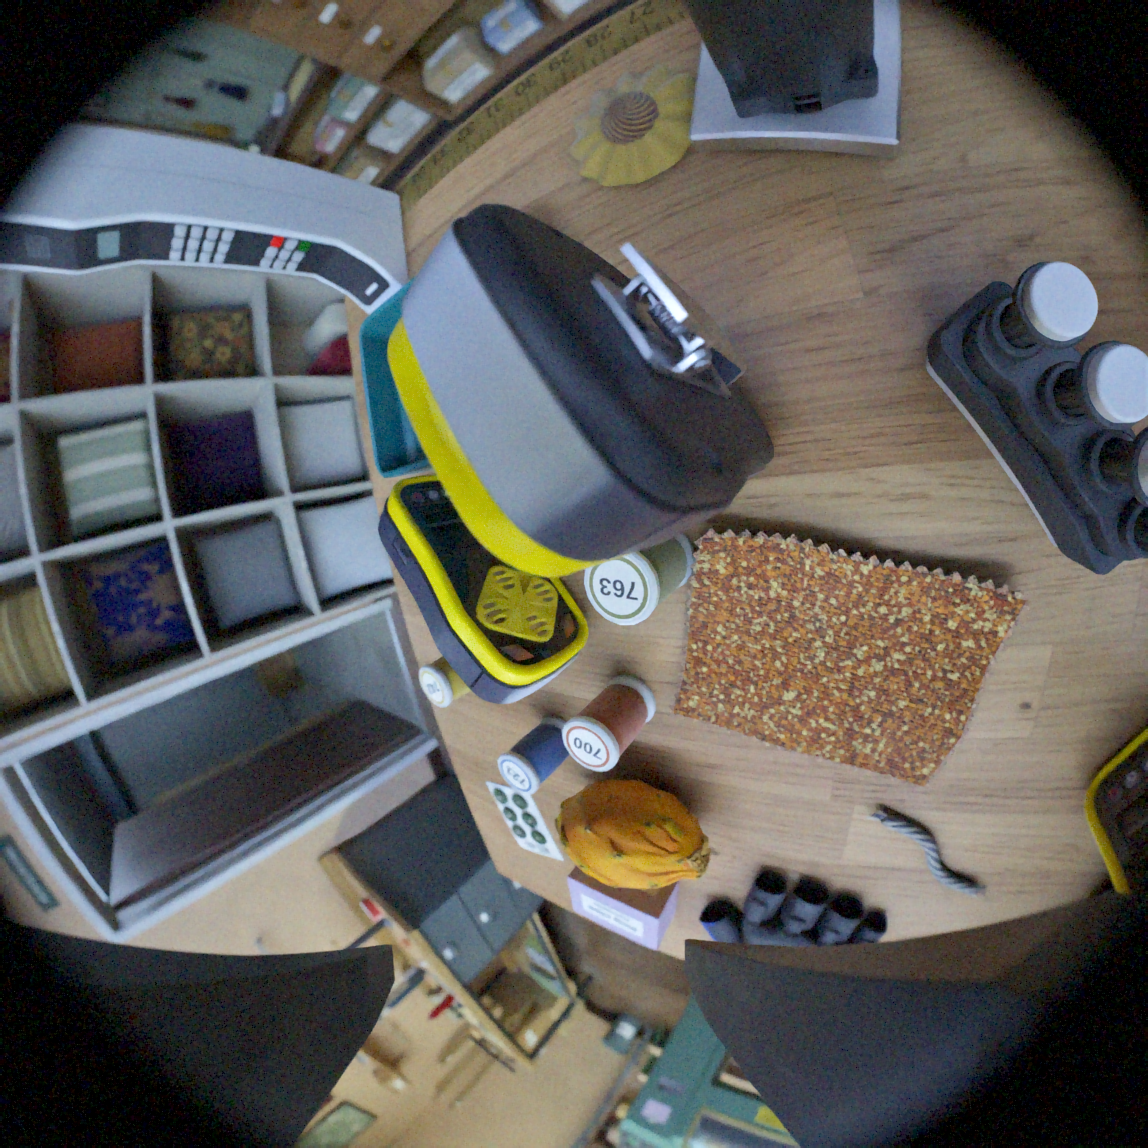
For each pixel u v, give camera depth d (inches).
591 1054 83.37
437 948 52.18
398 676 94.01
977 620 4.28
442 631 7.00
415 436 10.22
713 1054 38.48
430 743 90.85
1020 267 2.87
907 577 4.80
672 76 4.24
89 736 98.69
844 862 6.45
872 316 4.34
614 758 6.86
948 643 4.68
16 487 24.20
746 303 5.28
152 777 124.45
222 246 5.72
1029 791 4.07
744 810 7.62
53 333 28.51
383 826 74.64
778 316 5.09
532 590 8.01
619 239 6.01
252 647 60.64
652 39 4.13
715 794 7.96
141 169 3.43
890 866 5.84
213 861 49.55
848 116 3.06
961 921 4.91
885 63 2.39
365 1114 48.48
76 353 30.98
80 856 64.47
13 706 23.38
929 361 3.72
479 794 14.03
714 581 6.53
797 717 6.40
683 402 2.54
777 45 2.32
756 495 6.08
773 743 6.74
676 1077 35.84
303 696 170.62
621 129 4.74
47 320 27.11
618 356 2.03
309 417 61.35
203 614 53.21
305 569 55.87
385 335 9.50
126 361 37.25
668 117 4.49
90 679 32.89
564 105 5.51
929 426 4.33
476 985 90.82
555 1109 64.77
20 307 19.27
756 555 6.03
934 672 4.88
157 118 23.70
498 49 31.01
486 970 95.11
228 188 4.98
